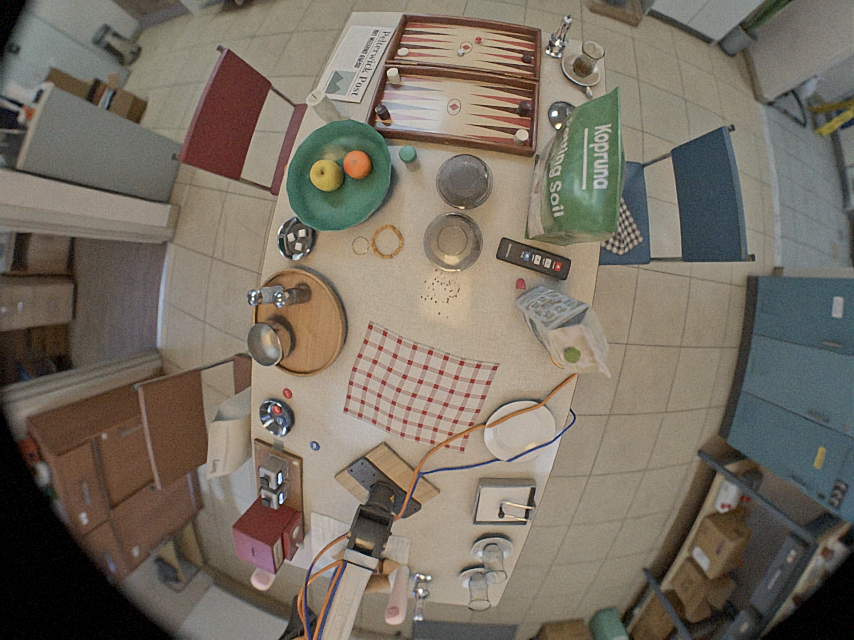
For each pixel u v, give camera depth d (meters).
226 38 1.403
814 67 0.892
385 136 0.511
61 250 1.024
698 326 1.204
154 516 0.590
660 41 1.453
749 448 0.846
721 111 1.395
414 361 0.467
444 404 0.458
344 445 0.439
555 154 0.362
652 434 1.121
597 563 0.984
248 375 0.686
